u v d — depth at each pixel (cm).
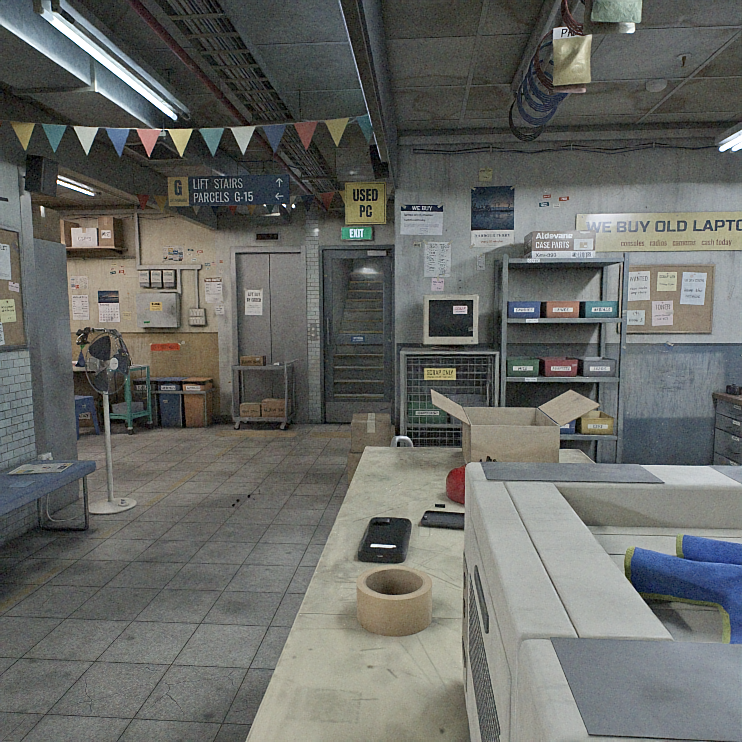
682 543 42.6
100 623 254.3
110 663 225.1
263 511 397.2
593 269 418.3
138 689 209.5
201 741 183.9
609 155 409.6
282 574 301.3
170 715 195.9
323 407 708.5
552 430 141.0
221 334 710.0
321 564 94.8
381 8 249.0
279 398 695.7
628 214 411.6
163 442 611.4
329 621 77.3
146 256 707.3
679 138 404.9
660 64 308.7
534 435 141.4
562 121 400.4
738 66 311.6
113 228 682.7
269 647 235.5
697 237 409.6
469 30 270.7
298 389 715.3
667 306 415.5
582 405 146.8
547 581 34.2
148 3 246.0
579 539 40.5
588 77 203.5
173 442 611.2
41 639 241.9
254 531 360.8
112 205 703.7
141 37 276.3
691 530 53.0
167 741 184.0
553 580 34.6
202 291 706.4
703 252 411.4
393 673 66.1
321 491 441.2
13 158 347.9
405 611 73.4
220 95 319.2
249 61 260.6
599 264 391.8
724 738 21.5
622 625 29.4
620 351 378.6
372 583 80.6
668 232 410.7
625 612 30.7
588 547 39.2
